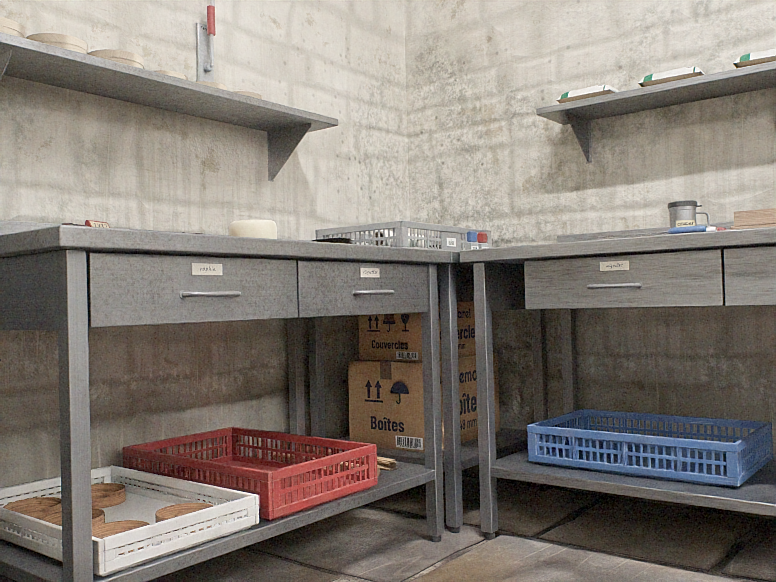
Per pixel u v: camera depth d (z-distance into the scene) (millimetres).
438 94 3215
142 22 2277
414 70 3287
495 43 3041
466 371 2716
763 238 1783
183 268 1578
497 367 2905
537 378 2840
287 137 2605
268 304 1762
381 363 2621
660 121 2632
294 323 2634
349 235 2909
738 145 2474
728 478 1946
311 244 1832
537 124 2929
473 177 3109
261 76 2649
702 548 2156
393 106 3252
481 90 3082
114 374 2174
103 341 2148
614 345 2739
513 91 2992
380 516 2565
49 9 2051
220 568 2099
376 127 3157
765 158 2422
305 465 1845
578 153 2825
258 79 2637
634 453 2103
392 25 3261
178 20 2375
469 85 3117
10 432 1939
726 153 2497
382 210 3169
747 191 2454
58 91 2062
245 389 2554
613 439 2136
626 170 2709
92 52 1992
